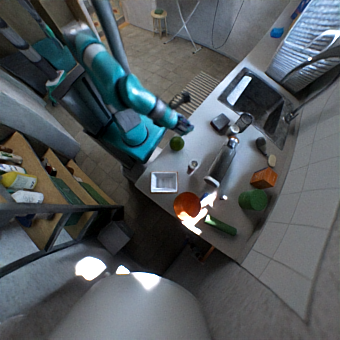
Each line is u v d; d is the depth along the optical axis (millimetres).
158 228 1448
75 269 673
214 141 672
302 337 216
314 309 218
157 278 358
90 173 1555
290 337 224
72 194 939
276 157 664
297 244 309
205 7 1522
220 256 722
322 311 213
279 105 818
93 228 1316
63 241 810
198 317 248
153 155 1349
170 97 1777
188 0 1572
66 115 1725
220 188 626
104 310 188
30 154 681
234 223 595
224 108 715
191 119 695
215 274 629
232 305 365
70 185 1004
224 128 688
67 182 1008
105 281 325
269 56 874
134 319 176
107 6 260
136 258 1377
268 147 674
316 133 477
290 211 434
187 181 631
